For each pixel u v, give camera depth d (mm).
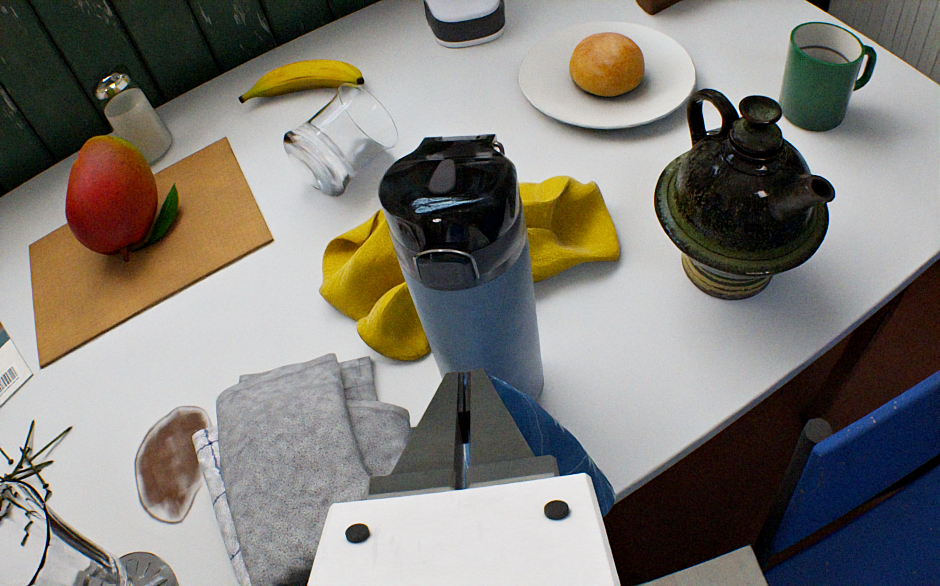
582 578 134
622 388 547
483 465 189
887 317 891
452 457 201
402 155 755
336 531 162
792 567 686
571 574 136
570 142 728
